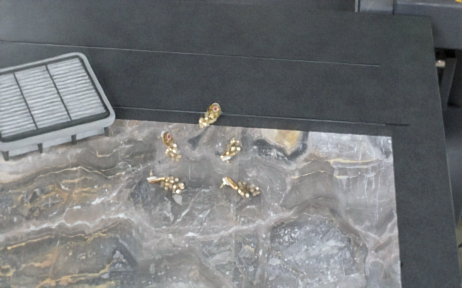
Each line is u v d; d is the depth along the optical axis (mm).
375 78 2013
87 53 2033
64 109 1851
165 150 1856
